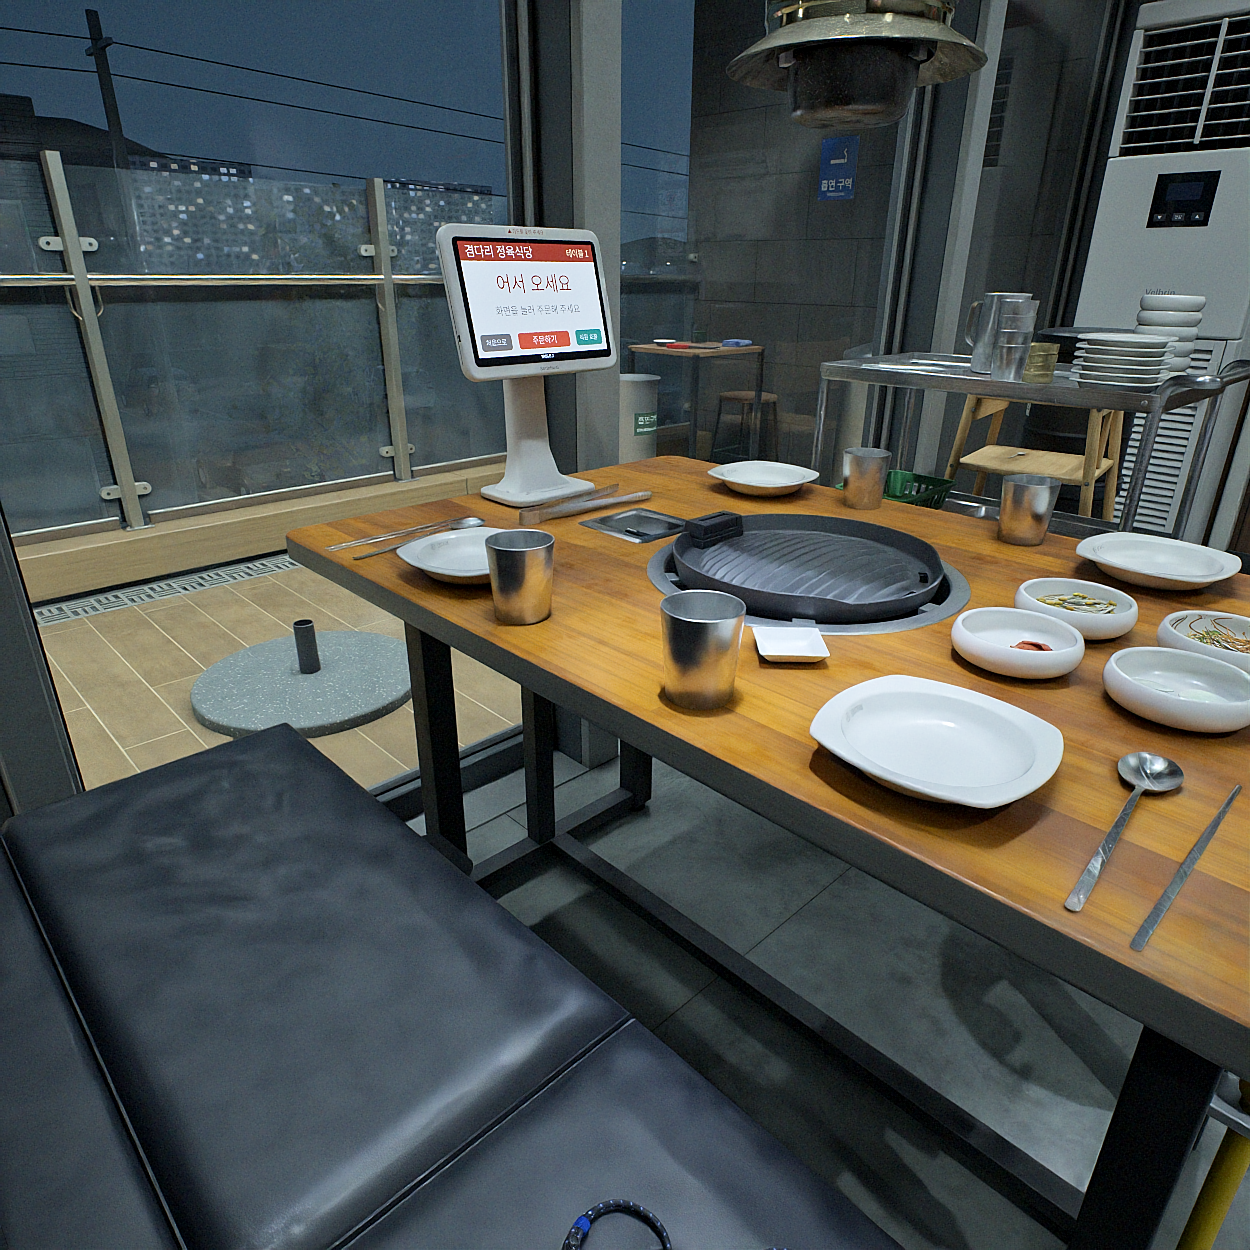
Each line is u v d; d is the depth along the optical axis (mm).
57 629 2643
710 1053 1233
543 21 1417
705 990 1340
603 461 1673
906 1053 1235
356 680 2243
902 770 609
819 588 930
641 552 1094
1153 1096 613
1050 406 2674
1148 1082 613
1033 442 2754
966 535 1176
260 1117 667
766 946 1428
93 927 856
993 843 543
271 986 789
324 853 968
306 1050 724
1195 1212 713
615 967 1383
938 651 816
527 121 1479
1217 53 2563
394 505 3614
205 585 3012
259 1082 696
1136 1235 654
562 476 1382
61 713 1251
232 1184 618
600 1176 626
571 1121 665
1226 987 435
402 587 968
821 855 1652
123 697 2231
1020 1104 1161
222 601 2874
